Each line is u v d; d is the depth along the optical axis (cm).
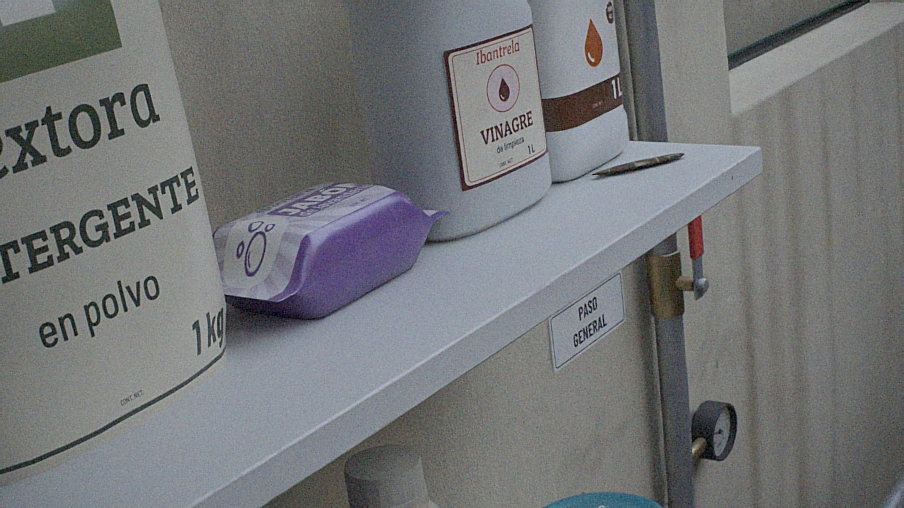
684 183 73.2
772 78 140.7
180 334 52.0
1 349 45.3
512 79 69.1
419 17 64.2
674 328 112.4
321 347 56.0
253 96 73.7
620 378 111.9
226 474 45.0
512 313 57.9
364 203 61.7
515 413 99.0
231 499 44.6
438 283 62.2
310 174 78.2
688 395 115.4
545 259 63.5
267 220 60.2
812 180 145.9
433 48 64.9
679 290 111.4
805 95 142.0
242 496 45.1
